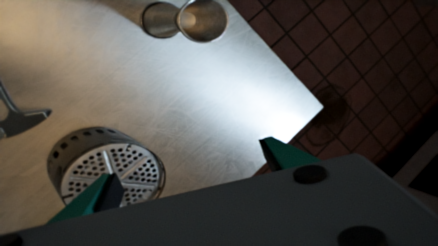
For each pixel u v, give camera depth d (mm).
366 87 1902
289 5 1591
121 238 74
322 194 72
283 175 84
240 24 497
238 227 68
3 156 410
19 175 421
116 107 451
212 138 519
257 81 529
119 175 394
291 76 553
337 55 1770
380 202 66
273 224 67
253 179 85
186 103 490
